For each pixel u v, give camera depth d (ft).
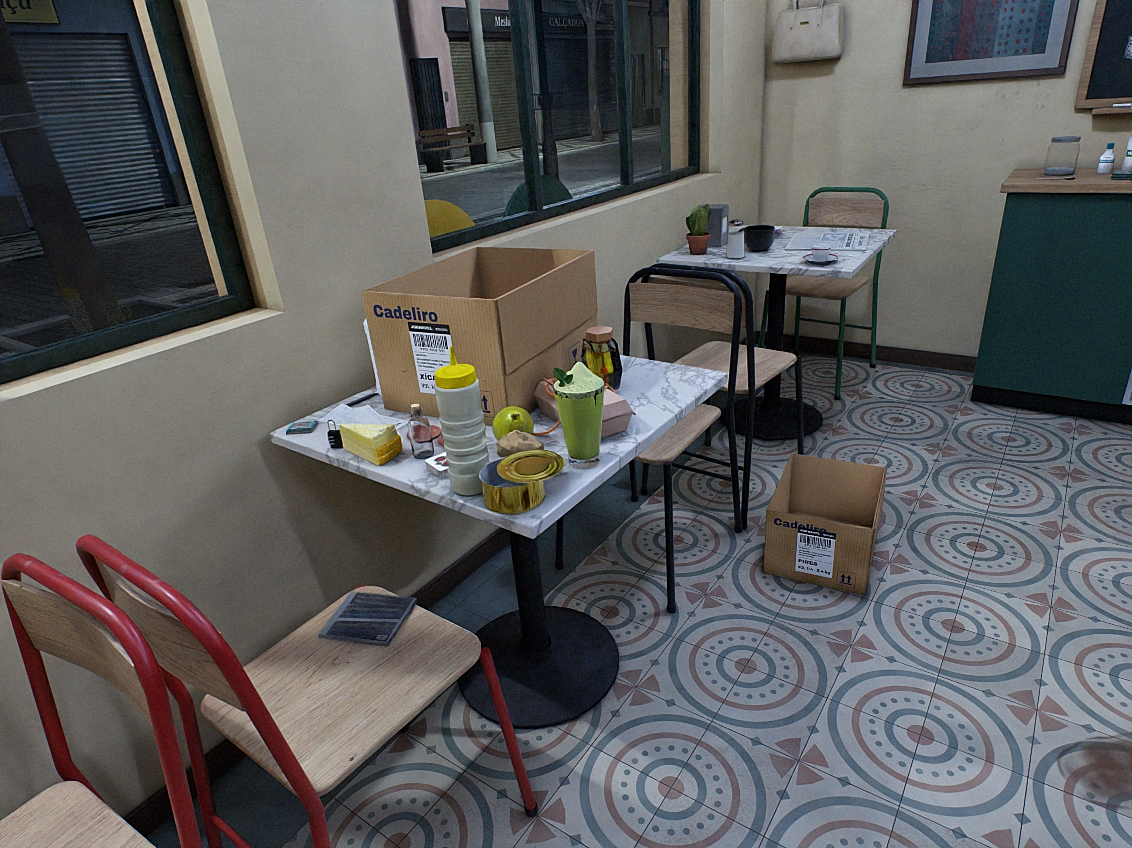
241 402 4.800
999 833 4.371
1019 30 8.909
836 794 4.689
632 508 8.057
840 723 5.194
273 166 4.669
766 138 11.222
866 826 4.475
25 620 3.204
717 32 9.542
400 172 5.530
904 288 10.907
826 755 4.961
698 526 7.629
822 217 10.880
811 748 5.021
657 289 6.896
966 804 4.557
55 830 3.217
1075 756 4.805
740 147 10.634
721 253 8.615
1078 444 8.587
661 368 5.290
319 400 5.314
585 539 7.572
